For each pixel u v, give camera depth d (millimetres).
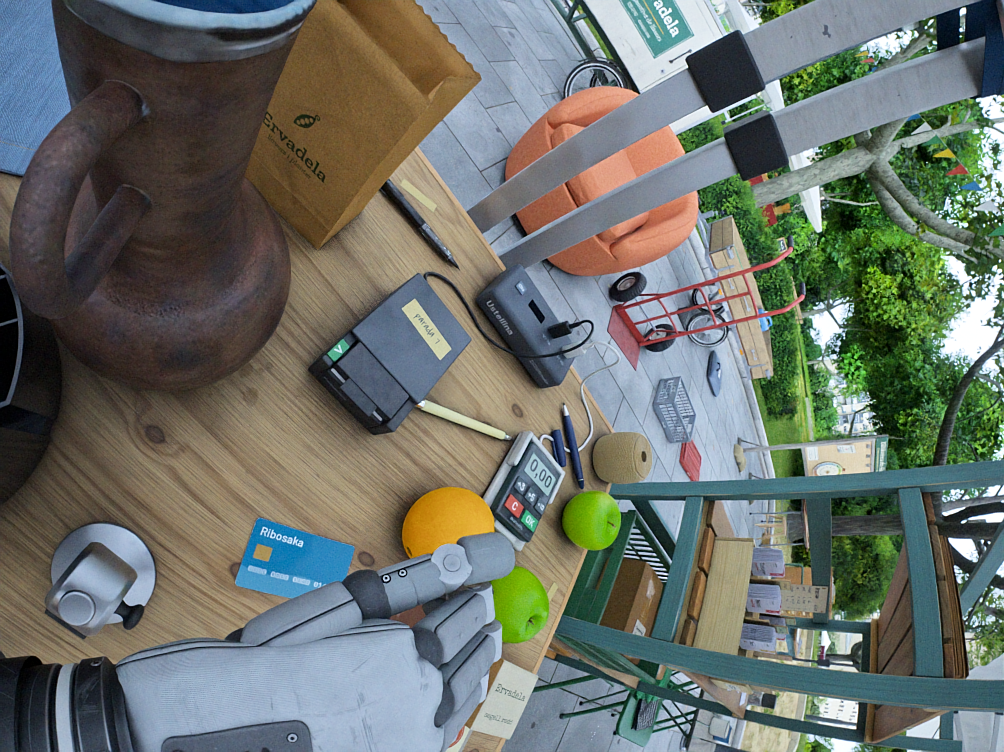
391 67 156
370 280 335
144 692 60
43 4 105
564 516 469
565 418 513
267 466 249
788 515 6781
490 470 410
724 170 341
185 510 203
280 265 197
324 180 233
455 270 414
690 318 3284
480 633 146
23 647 108
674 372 2963
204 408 222
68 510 148
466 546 142
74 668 57
